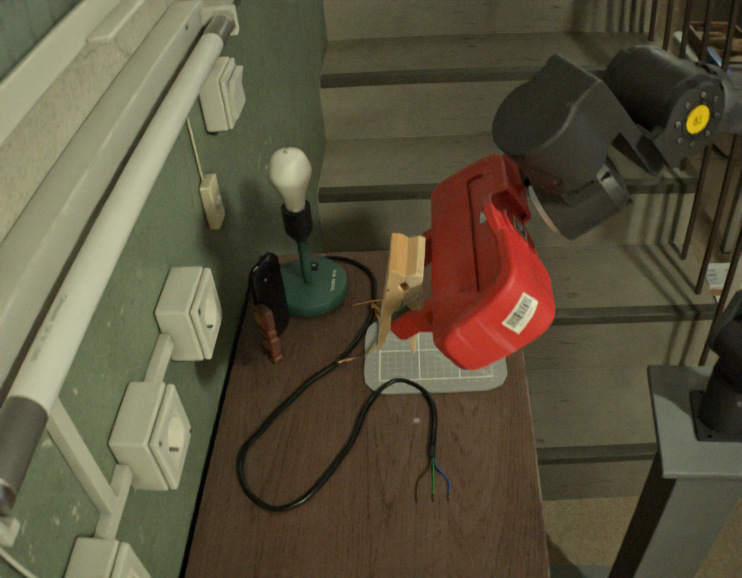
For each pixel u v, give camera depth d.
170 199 0.771
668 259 1.757
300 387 0.911
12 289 0.407
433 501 0.776
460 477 0.796
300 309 1.002
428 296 1.025
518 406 0.863
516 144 0.443
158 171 0.543
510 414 0.856
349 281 1.064
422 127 1.930
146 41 0.683
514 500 0.766
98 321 0.590
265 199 1.229
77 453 0.515
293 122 1.499
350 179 1.815
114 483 0.591
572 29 1.973
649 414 1.627
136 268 0.675
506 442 0.826
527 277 0.464
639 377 1.714
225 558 0.742
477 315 0.459
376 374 0.921
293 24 1.517
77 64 0.554
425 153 1.878
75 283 0.426
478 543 0.731
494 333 0.466
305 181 0.909
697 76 0.445
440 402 0.880
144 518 0.662
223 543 0.756
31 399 0.360
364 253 1.110
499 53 1.893
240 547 0.751
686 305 1.628
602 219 0.492
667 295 1.661
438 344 0.478
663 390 0.896
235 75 0.880
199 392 0.850
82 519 0.539
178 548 0.747
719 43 1.778
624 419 1.625
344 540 0.749
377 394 0.892
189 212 0.834
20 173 0.471
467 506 0.767
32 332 0.422
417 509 0.770
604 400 1.674
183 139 0.815
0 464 0.327
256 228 1.160
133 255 0.669
